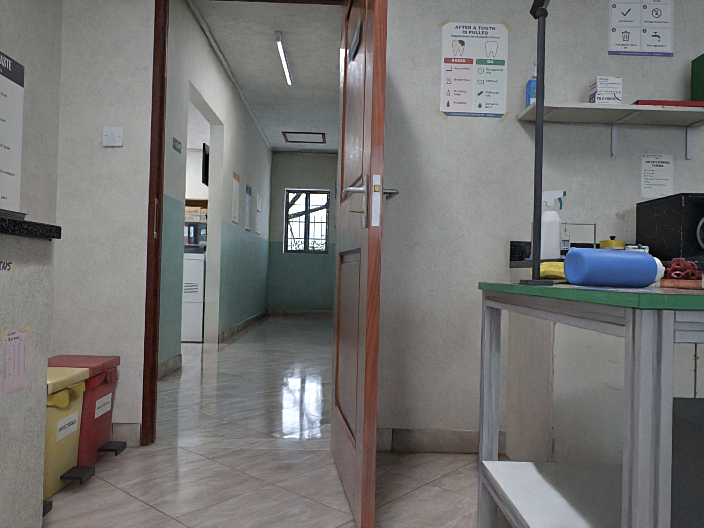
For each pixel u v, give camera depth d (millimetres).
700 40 2539
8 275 1235
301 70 5940
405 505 1900
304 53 5474
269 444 2527
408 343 2490
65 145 2465
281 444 2531
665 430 790
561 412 1969
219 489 1996
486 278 2502
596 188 2519
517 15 2521
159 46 2481
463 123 2509
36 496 1377
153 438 2499
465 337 2496
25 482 1326
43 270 1381
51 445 1864
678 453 1122
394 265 2493
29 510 1347
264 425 2834
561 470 1597
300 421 2927
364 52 1849
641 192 2521
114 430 2442
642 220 2387
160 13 2483
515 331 2389
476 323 2498
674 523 1129
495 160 2510
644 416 790
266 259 9669
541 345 2081
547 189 2514
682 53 2537
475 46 2513
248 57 5616
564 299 1049
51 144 2408
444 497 1978
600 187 2519
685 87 2535
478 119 2510
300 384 3884
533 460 2132
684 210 2111
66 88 2468
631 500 817
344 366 2109
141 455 2333
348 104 2209
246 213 7466
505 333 2500
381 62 1657
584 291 959
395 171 2498
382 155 1655
